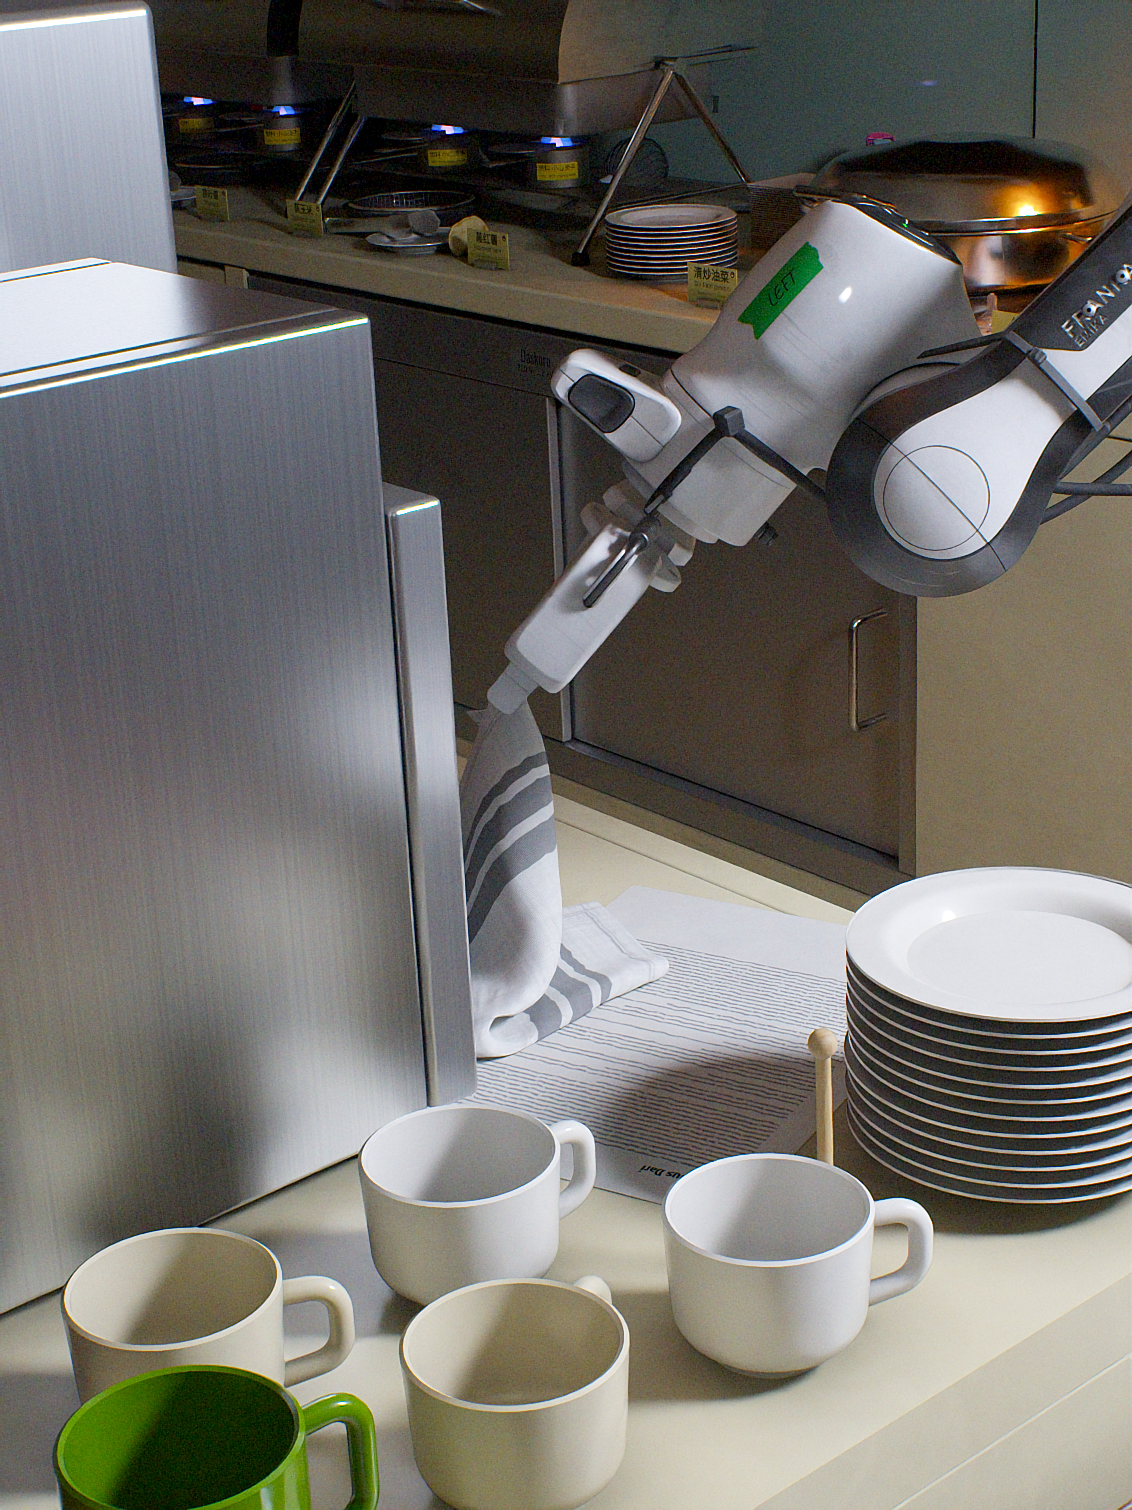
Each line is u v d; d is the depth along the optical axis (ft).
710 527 4.161
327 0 12.725
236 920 3.518
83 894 3.340
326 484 3.435
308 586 3.458
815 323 4.033
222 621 3.378
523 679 4.335
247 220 13.414
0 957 3.280
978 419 3.791
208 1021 3.530
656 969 4.337
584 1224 3.650
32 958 3.312
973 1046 3.482
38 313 3.515
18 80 3.903
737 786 11.279
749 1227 3.434
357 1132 3.765
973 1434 3.315
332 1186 3.780
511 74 11.724
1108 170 10.549
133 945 3.413
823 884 10.864
